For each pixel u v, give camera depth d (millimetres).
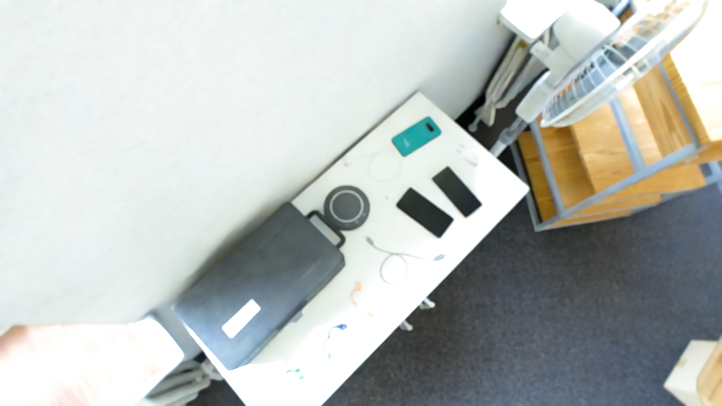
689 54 976
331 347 941
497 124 2012
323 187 1058
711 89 946
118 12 363
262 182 866
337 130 961
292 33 569
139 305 865
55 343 908
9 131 368
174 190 642
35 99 365
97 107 421
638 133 1475
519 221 1863
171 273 866
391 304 971
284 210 916
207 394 1635
